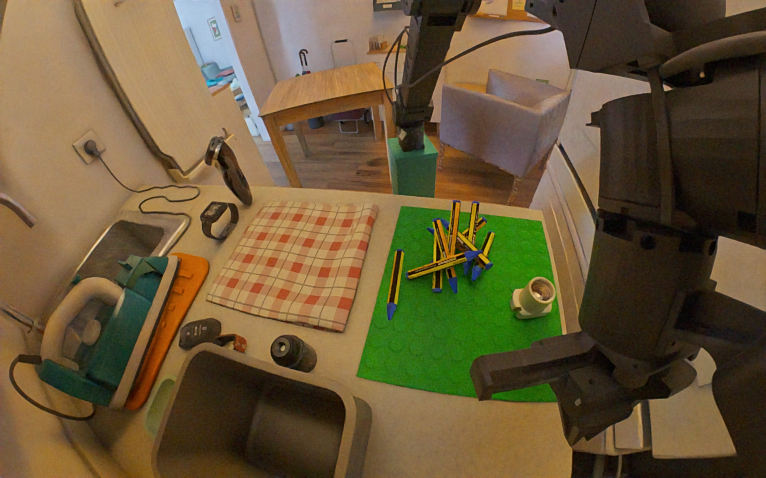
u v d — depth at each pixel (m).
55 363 0.130
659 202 0.059
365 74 1.555
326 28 1.963
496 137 1.375
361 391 0.251
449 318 0.297
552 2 0.071
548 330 0.271
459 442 0.208
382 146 2.298
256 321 0.311
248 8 1.745
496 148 1.425
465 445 0.205
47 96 0.252
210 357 0.173
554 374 0.091
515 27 1.649
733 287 0.089
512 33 0.160
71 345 0.261
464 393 0.238
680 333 0.054
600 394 0.073
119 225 0.520
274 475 0.183
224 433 0.178
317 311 0.302
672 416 0.114
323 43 2.090
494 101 1.239
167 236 0.437
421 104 0.429
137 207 0.538
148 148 0.632
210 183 0.951
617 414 0.069
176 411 0.133
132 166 0.585
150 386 0.236
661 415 0.126
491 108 1.279
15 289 0.228
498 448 0.199
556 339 0.108
